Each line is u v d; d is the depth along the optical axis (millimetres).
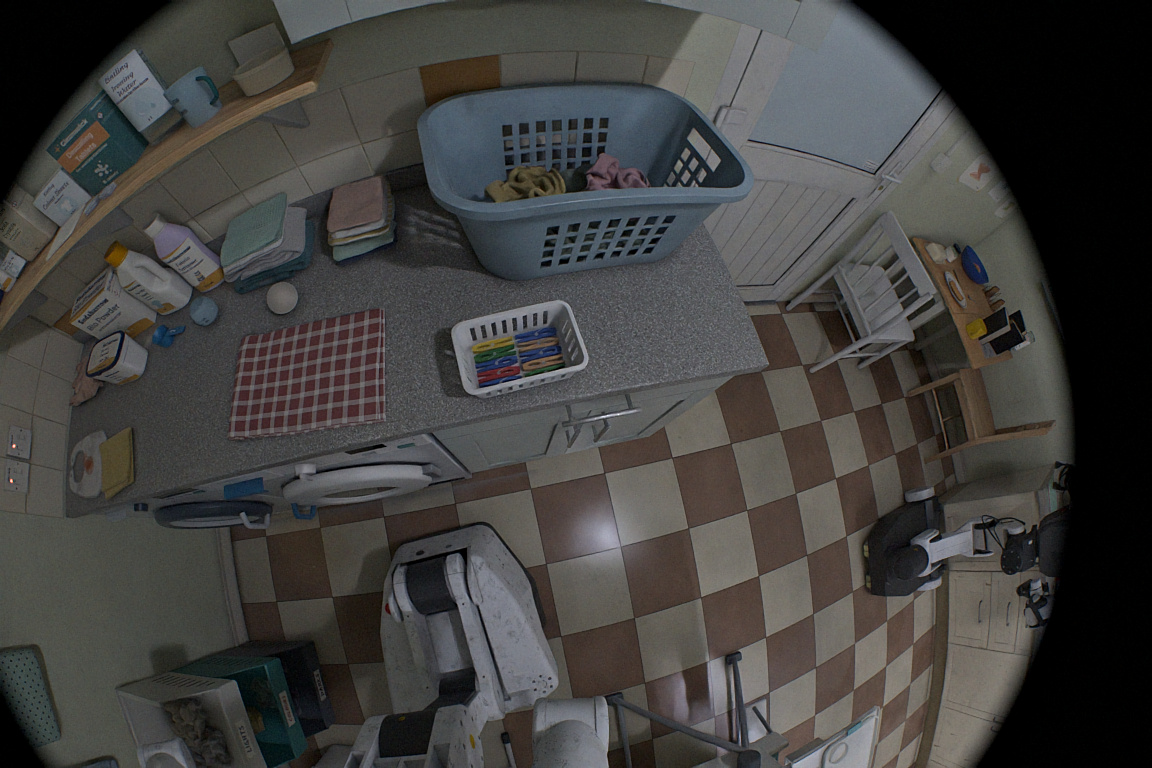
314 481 853
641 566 1438
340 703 1346
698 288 678
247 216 613
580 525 1477
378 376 651
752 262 1312
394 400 647
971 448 1272
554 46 448
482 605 1071
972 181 472
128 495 629
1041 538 400
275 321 691
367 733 536
